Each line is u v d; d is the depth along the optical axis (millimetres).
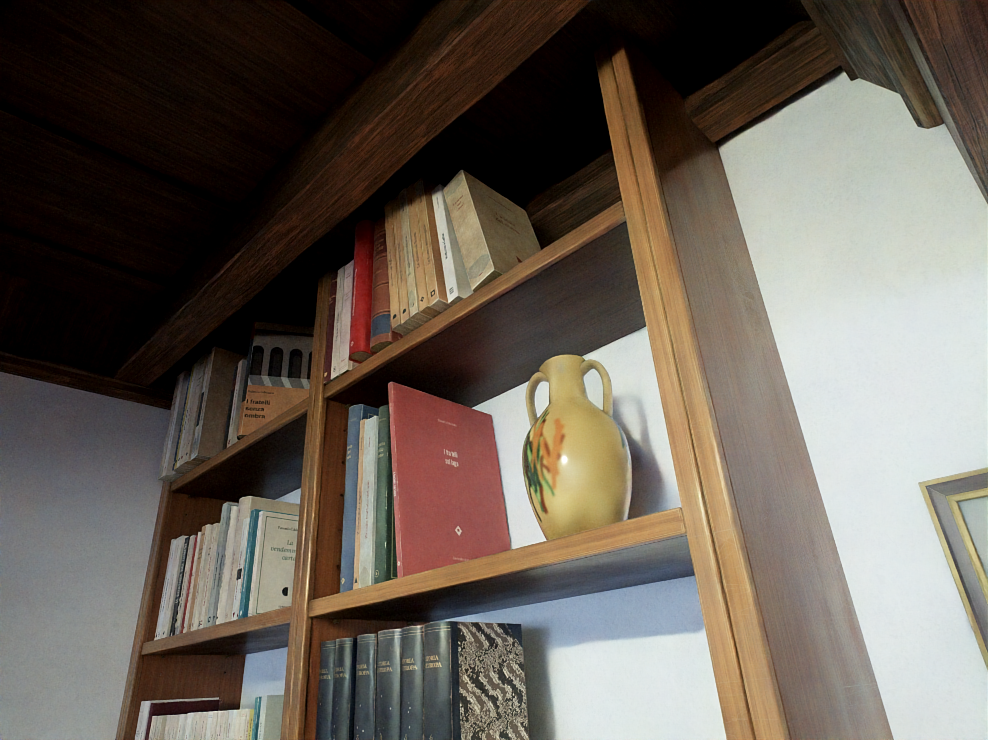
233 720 909
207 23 748
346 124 805
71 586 1179
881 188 659
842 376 633
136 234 1095
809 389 652
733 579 444
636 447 781
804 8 669
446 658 652
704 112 767
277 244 951
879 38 539
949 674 509
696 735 633
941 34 335
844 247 669
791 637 454
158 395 1395
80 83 814
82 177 966
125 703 1156
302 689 781
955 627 515
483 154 950
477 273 763
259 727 858
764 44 720
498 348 850
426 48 704
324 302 1043
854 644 534
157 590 1240
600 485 630
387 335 862
